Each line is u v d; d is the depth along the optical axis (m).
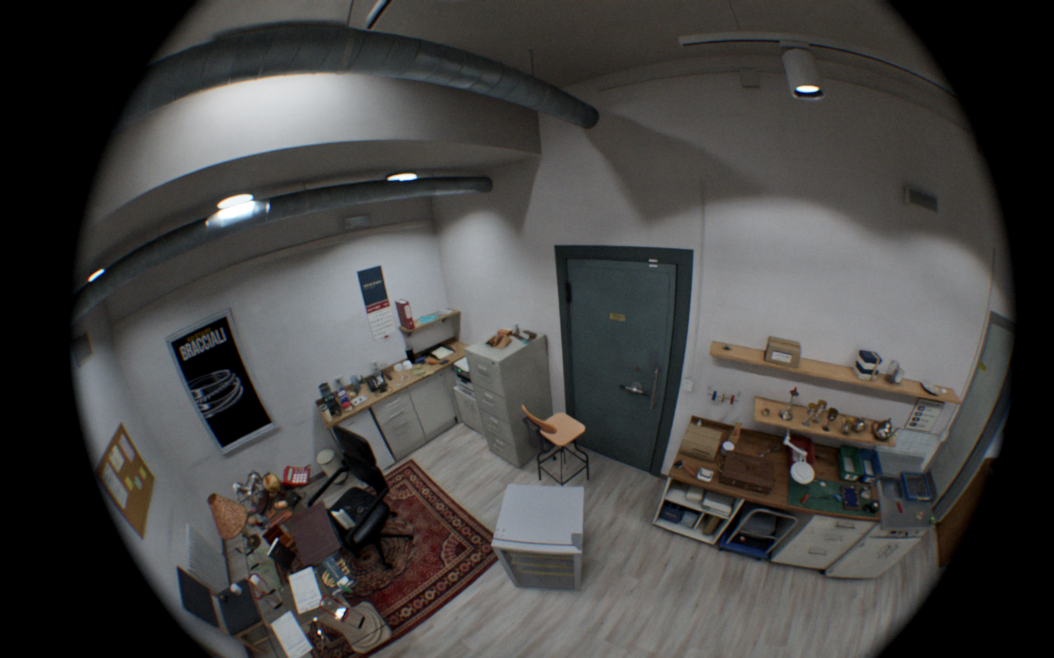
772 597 0.887
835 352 1.129
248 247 1.603
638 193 1.687
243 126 0.516
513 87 1.046
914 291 0.631
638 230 1.784
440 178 2.033
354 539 1.327
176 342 1.027
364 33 0.467
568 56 1.214
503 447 2.698
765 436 1.556
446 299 3.608
